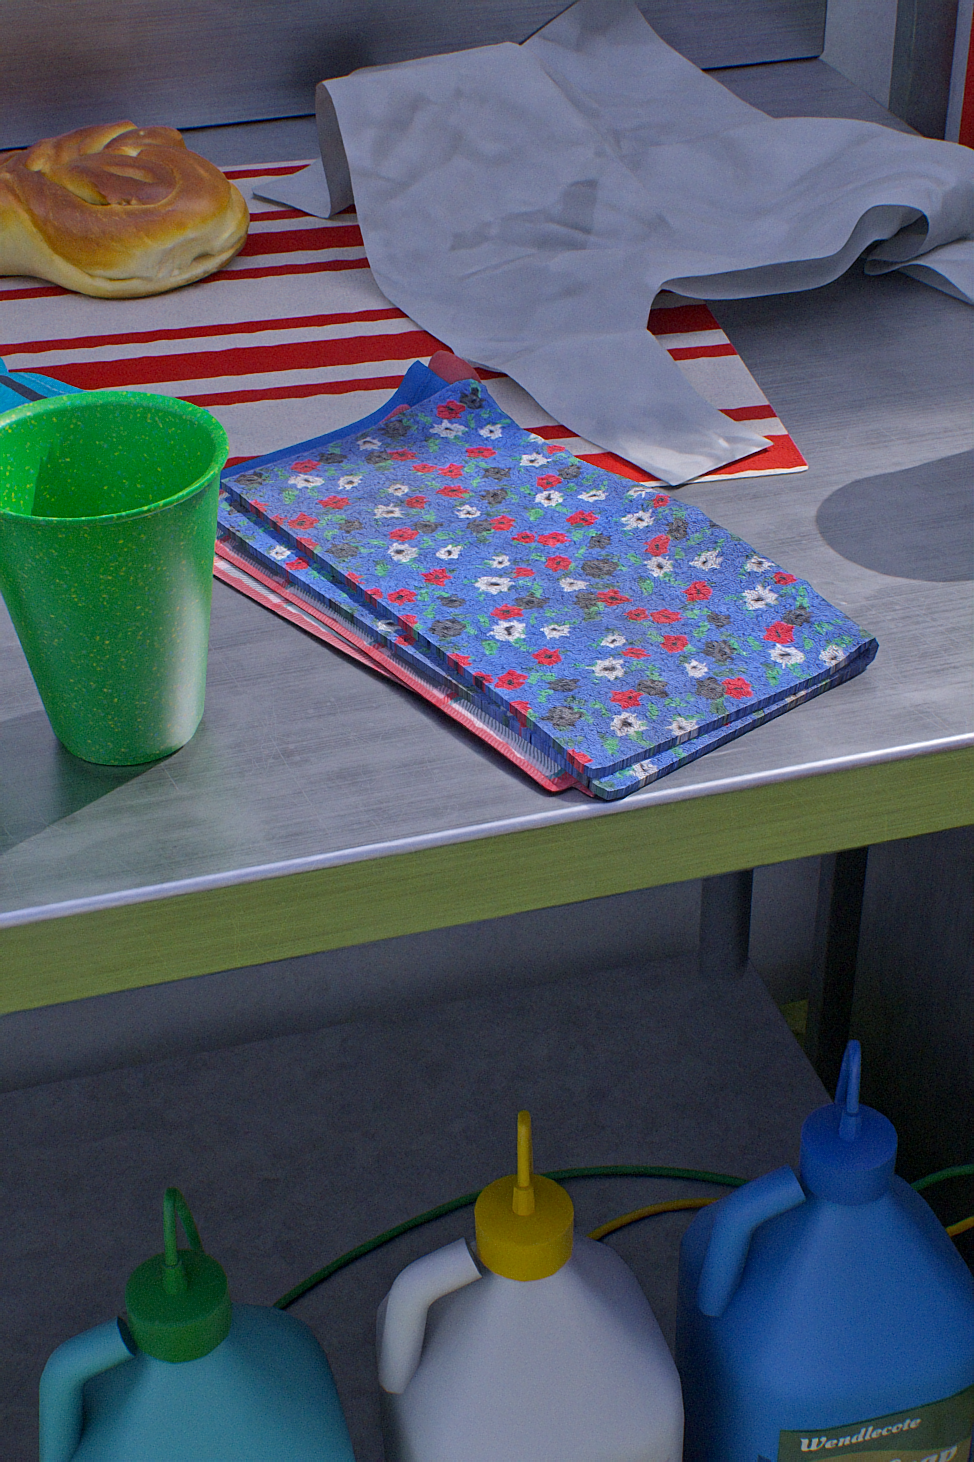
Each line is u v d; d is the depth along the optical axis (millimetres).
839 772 699
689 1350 1216
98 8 1144
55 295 1014
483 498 821
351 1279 1413
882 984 1586
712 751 704
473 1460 1083
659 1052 1580
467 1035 1600
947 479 850
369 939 685
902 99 1319
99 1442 1065
